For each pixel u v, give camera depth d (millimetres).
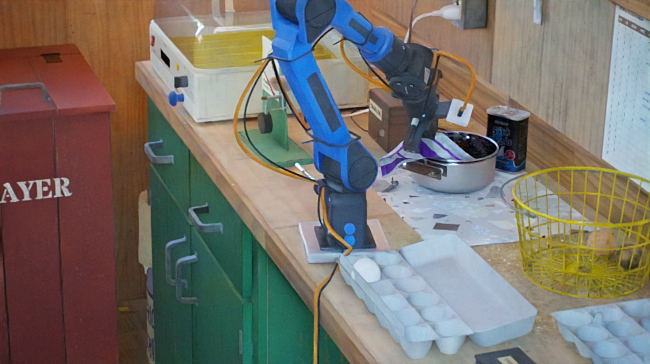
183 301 3104
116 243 4179
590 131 2609
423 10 3263
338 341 2187
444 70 3148
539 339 2141
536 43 2769
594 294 2281
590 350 2045
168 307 3405
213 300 2985
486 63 2985
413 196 2632
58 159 3504
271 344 2788
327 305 2233
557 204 2607
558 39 2685
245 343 2805
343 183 2355
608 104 2489
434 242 2359
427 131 2515
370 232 2439
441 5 3167
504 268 2364
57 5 3890
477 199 2623
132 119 4066
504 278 2330
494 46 2941
